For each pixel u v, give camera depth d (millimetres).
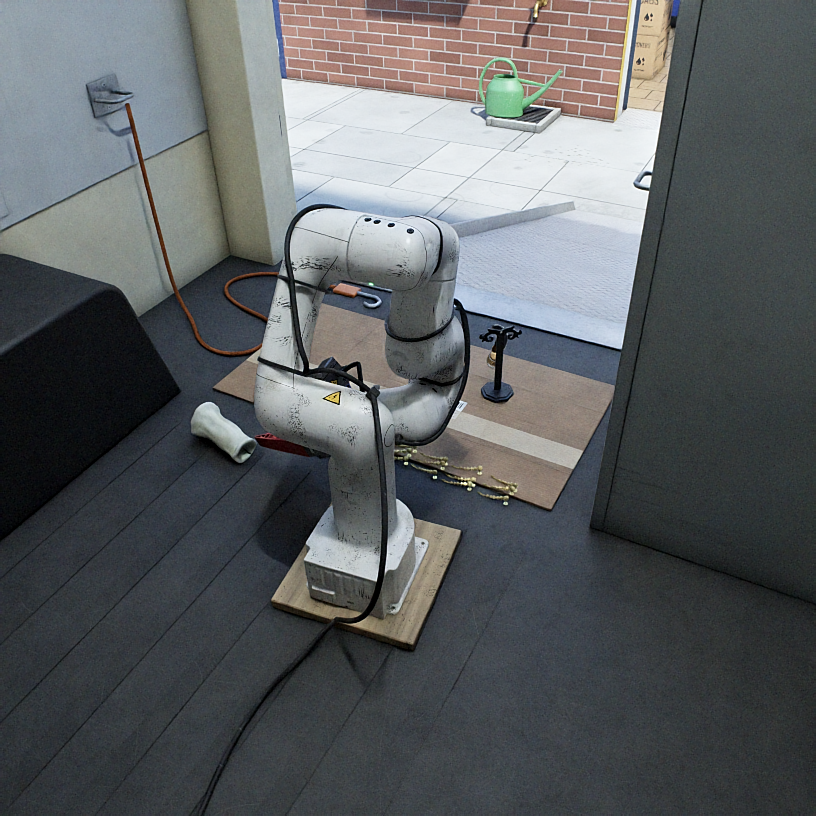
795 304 758
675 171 742
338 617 920
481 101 4493
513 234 2383
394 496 924
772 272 751
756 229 735
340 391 853
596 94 4147
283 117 1688
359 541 931
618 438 964
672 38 5754
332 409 837
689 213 759
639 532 1040
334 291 1618
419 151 3892
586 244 2388
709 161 720
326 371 837
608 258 2194
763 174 703
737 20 641
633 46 4145
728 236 752
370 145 3982
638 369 893
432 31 4387
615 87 4076
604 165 3687
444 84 4543
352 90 4793
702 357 843
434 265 849
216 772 806
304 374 857
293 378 871
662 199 763
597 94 4144
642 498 1003
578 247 2310
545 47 4132
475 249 2048
